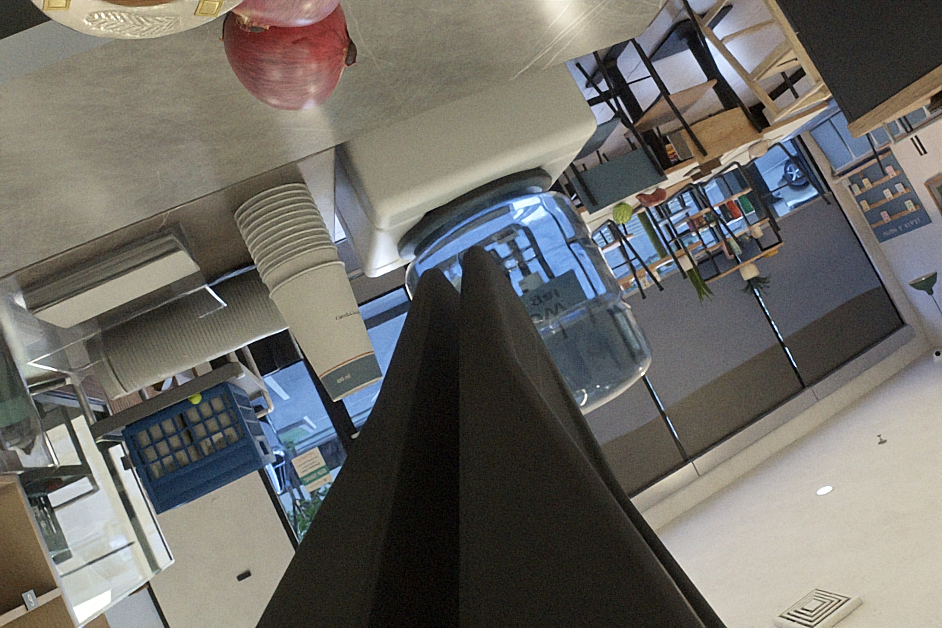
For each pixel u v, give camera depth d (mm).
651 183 2775
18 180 455
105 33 224
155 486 1865
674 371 5677
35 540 1442
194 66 436
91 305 699
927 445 4208
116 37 228
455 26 551
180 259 701
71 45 327
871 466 4369
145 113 459
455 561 80
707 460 5475
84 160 474
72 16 210
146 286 725
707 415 5652
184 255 696
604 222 3372
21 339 764
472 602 58
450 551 80
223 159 578
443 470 86
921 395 5160
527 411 72
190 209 664
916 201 5781
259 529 4775
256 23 325
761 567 3801
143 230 656
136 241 672
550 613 53
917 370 5824
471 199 819
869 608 2870
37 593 1418
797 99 2953
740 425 5690
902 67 1437
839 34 1548
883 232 6245
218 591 4628
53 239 560
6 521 1438
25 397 806
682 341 5750
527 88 818
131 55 395
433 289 103
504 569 59
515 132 801
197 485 1885
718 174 3654
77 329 827
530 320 107
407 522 75
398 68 574
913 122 5444
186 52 419
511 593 57
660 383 5629
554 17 618
